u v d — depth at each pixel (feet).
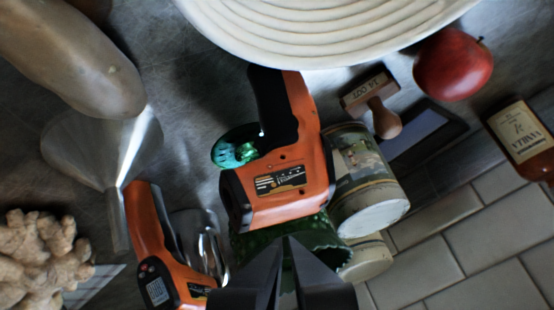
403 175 2.413
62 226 1.628
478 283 2.120
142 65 1.211
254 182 1.050
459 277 2.179
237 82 1.384
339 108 1.683
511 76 1.895
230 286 0.621
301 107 1.233
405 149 2.048
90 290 2.344
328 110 1.671
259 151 1.196
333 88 1.567
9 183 1.442
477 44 1.431
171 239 1.613
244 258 1.361
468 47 1.350
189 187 1.814
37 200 1.564
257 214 1.032
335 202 1.659
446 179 2.275
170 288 1.454
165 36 1.156
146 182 1.672
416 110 1.822
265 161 1.092
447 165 2.287
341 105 1.595
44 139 1.286
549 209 2.006
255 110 1.529
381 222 1.744
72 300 2.378
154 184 1.705
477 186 2.222
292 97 1.249
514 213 2.090
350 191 1.621
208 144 1.607
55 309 1.787
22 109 1.208
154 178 1.679
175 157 1.610
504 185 2.146
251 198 1.025
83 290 2.315
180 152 1.594
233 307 0.549
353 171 1.647
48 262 1.605
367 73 1.558
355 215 1.589
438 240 2.280
